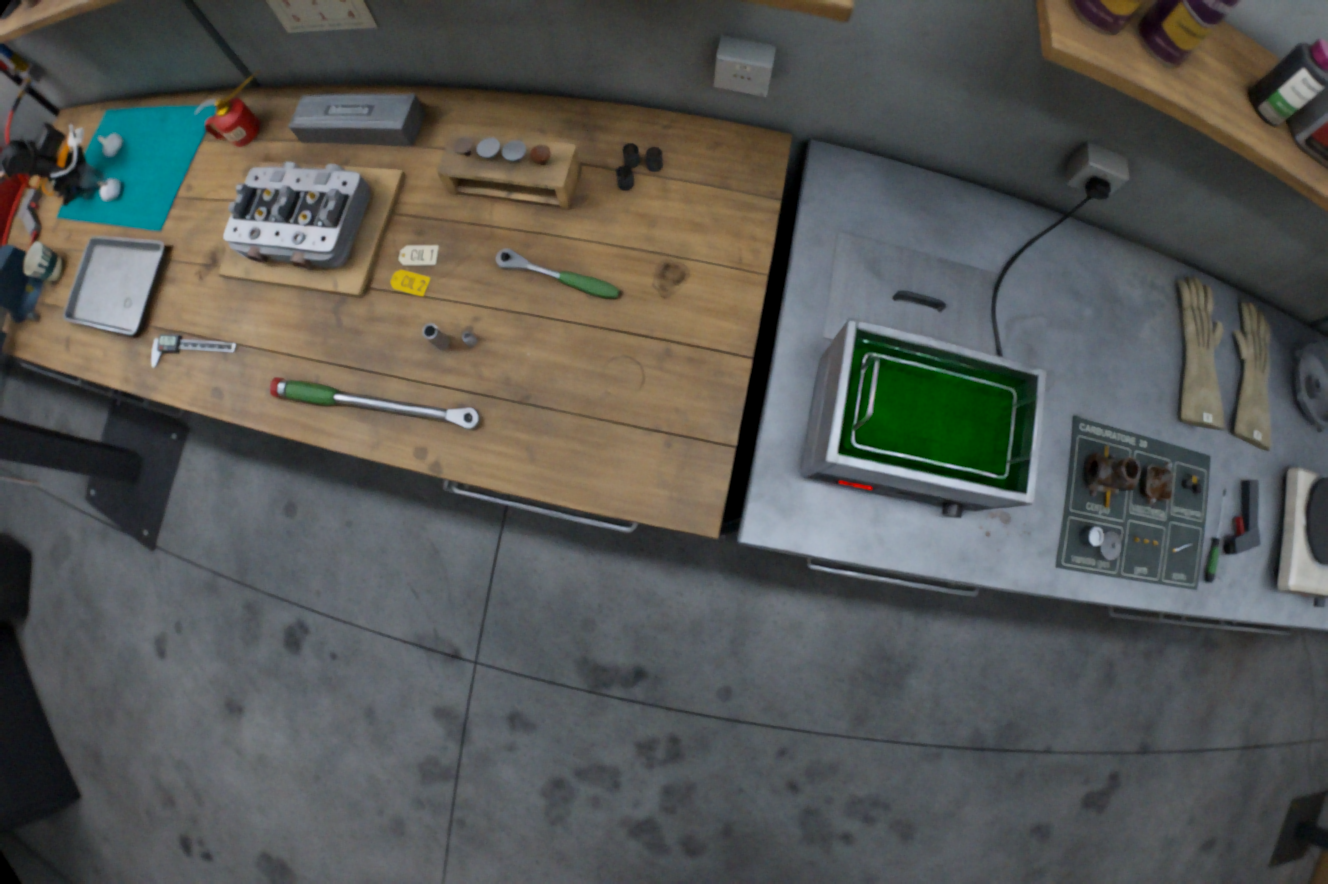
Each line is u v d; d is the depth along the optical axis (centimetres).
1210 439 107.3
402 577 191.7
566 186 106.7
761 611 190.8
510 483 105.9
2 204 118.2
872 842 179.7
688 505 105.6
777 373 108.6
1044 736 184.0
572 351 109.1
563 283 109.9
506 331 109.6
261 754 181.9
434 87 117.1
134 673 184.4
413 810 180.6
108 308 110.8
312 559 192.1
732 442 107.0
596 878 178.0
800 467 106.4
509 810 181.3
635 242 111.9
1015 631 189.4
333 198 101.4
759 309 110.2
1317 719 180.1
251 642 187.7
